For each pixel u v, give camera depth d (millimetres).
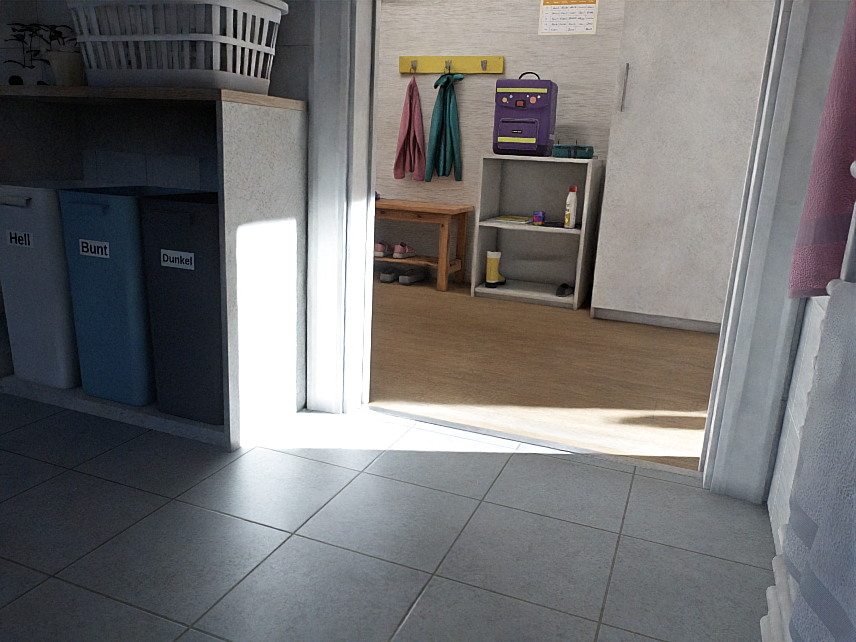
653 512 1501
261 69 1675
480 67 3704
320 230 1852
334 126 1773
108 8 1768
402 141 3867
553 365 2509
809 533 578
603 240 3144
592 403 2143
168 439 1743
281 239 1763
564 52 3542
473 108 3784
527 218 3609
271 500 1472
